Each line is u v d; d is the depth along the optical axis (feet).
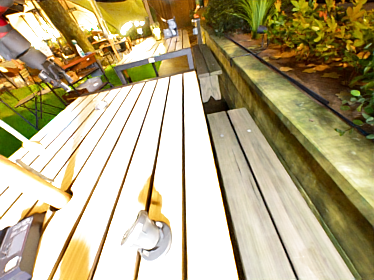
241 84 3.785
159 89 2.619
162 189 1.126
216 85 6.309
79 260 0.889
